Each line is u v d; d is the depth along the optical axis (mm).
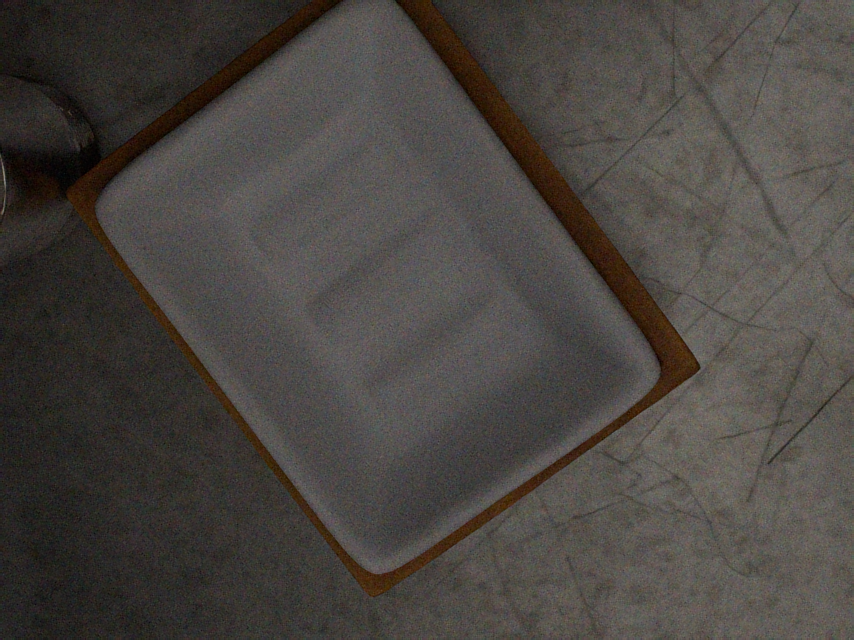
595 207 417
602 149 414
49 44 422
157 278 377
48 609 442
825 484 421
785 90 409
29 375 434
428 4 377
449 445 396
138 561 438
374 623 435
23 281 431
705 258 416
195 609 439
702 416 421
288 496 433
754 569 425
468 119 366
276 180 399
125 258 377
